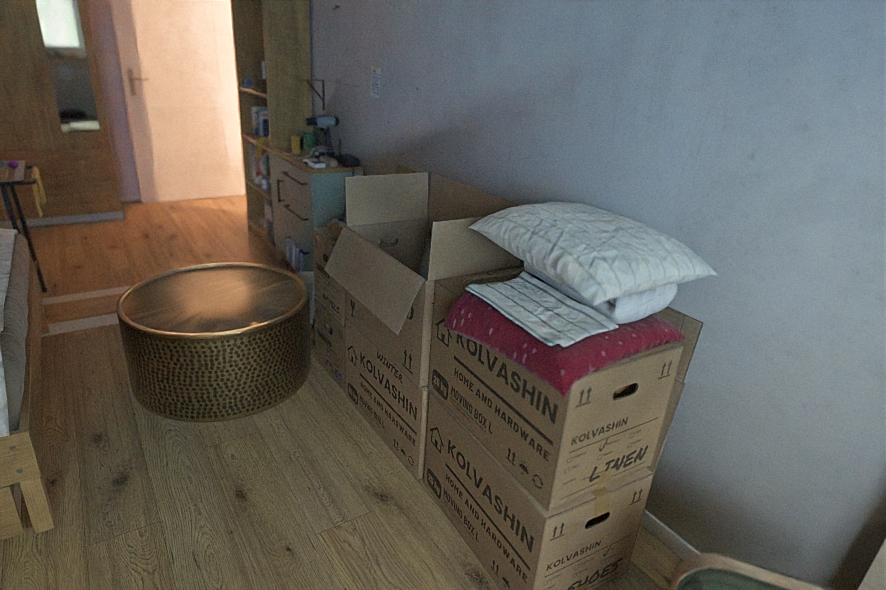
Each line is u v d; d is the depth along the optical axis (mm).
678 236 1563
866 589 1242
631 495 1502
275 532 1731
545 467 1342
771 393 1417
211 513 1784
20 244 2411
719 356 1520
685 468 1675
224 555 1643
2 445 1524
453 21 2248
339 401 2386
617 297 1297
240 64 3928
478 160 2265
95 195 4308
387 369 2019
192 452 2039
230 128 5102
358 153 3186
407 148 2720
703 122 1446
